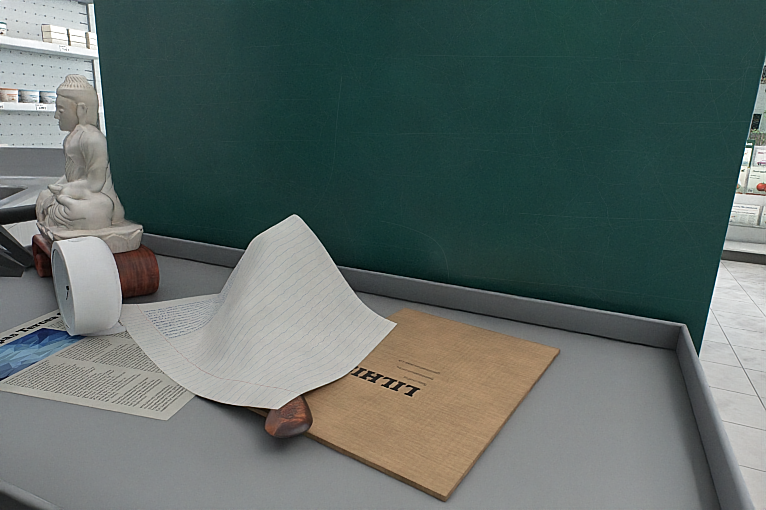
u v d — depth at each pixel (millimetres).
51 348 467
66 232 551
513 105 549
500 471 330
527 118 546
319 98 638
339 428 360
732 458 304
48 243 609
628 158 517
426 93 584
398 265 646
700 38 471
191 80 710
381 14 584
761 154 4599
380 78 601
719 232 500
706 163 491
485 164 575
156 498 294
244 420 372
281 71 651
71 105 567
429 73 577
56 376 420
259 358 429
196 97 713
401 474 317
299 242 529
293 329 473
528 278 584
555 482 322
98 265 464
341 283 547
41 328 508
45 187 1541
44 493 294
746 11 454
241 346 441
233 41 669
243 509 289
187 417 372
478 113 566
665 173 507
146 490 300
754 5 451
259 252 514
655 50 487
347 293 546
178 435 351
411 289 623
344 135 636
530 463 339
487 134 567
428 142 595
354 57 608
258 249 518
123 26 736
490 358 478
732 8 457
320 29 617
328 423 366
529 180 560
